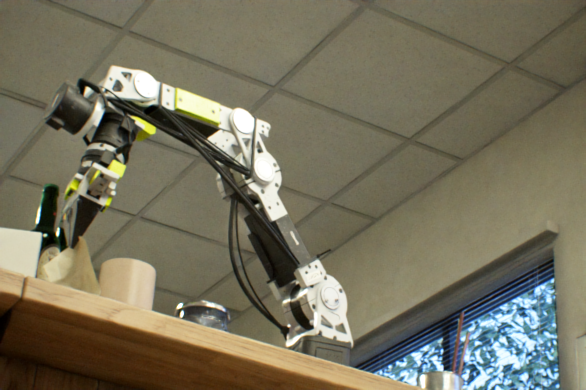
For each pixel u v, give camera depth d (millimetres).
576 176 4427
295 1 4268
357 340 5298
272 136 5009
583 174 4396
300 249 2026
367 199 5403
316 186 5330
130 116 1909
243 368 1819
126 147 1844
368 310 5391
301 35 4429
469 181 5009
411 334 4967
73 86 1888
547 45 4406
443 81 4625
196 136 1962
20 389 1814
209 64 4596
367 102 4768
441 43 4427
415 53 4486
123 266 1787
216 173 5280
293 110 4841
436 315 4947
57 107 1842
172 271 6104
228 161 1967
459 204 5022
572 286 4268
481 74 4575
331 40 4434
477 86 4641
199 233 5751
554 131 4618
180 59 4591
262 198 2020
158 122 1901
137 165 5257
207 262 6001
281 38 4450
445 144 4994
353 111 4825
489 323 4572
